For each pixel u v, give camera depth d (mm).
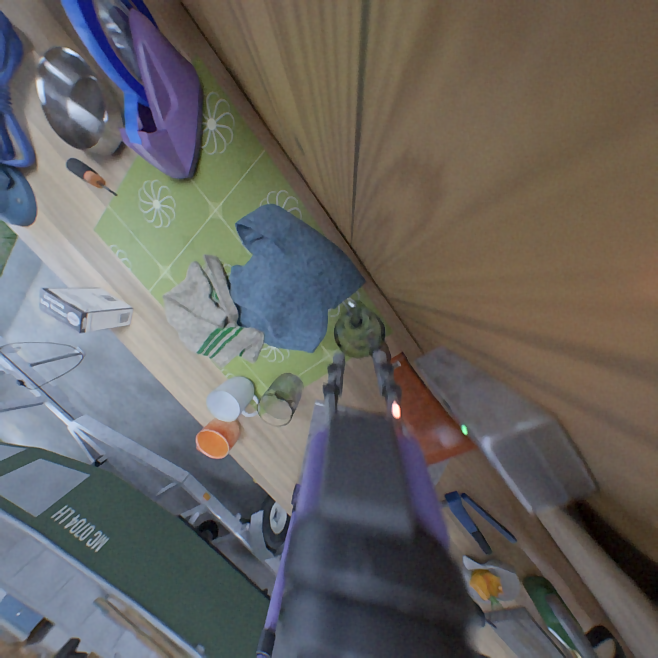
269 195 327
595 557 98
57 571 1303
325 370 407
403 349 370
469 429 117
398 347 371
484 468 418
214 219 353
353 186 133
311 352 383
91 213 391
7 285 1674
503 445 97
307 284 327
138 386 1779
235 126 305
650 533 82
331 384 142
